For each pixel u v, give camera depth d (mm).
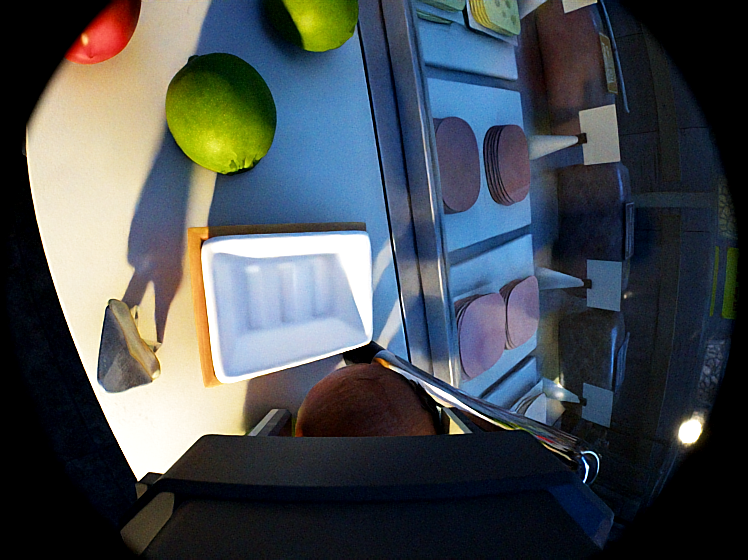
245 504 59
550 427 154
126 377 152
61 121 157
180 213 204
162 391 205
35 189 154
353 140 275
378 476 67
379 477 66
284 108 237
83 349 176
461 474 67
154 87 186
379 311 308
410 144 295
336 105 262
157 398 203
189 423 216
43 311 687
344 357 285
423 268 325
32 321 670
